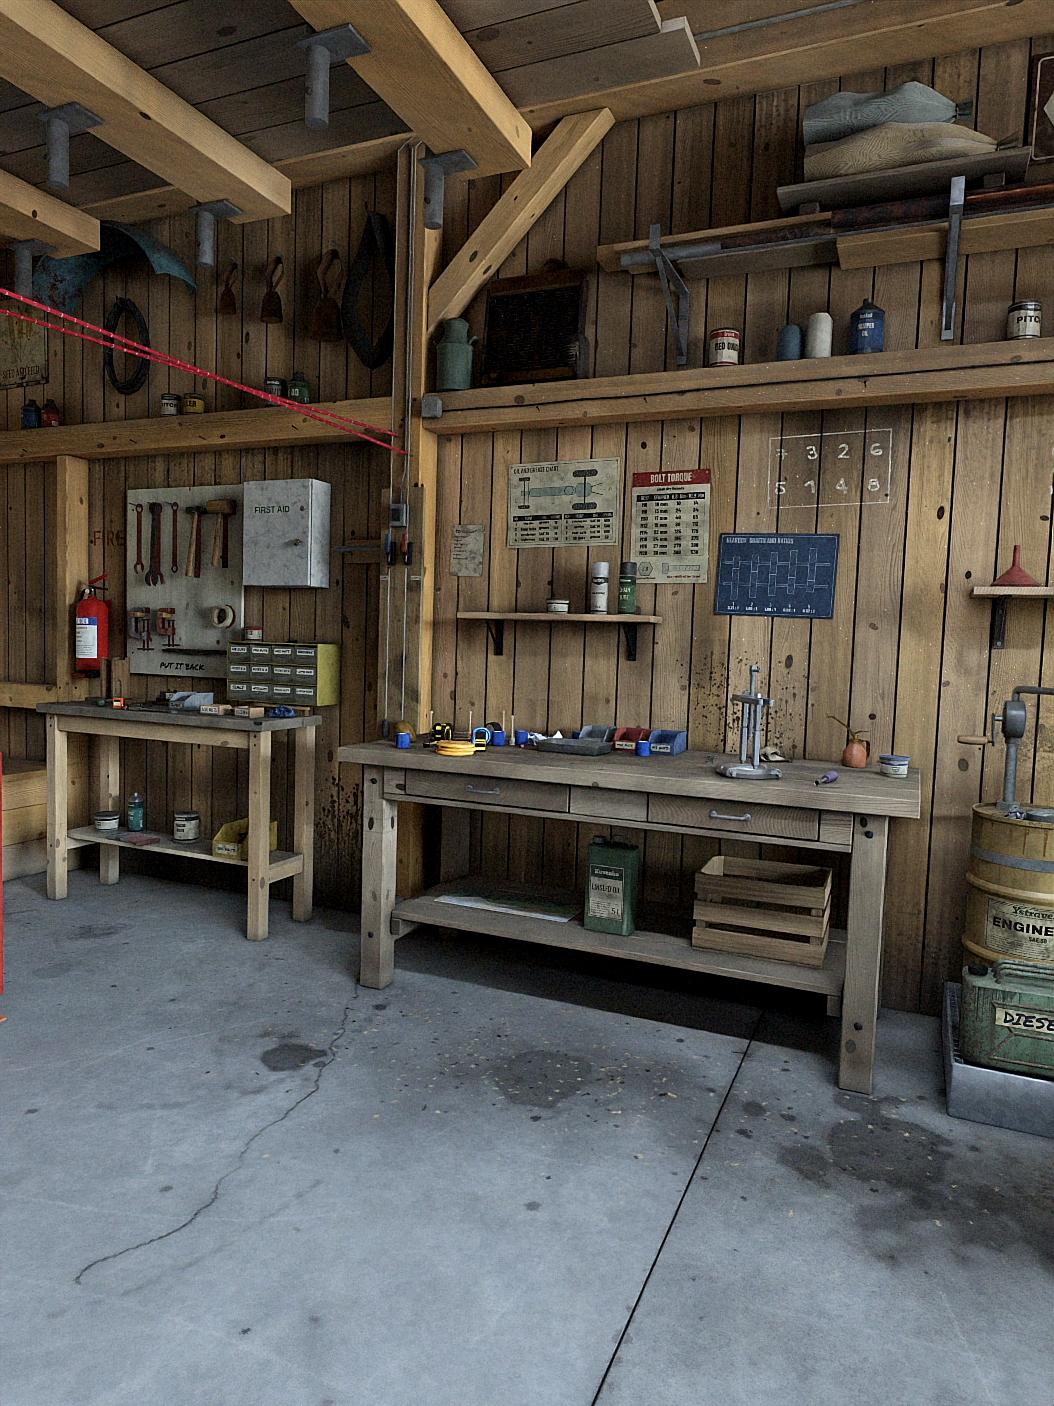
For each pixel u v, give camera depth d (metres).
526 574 3.643
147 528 4.382
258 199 2.494
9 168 2.557
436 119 2.080
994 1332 1.669
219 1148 2.179
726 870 3.143
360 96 2.160
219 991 3.127
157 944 3.572
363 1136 2.252
